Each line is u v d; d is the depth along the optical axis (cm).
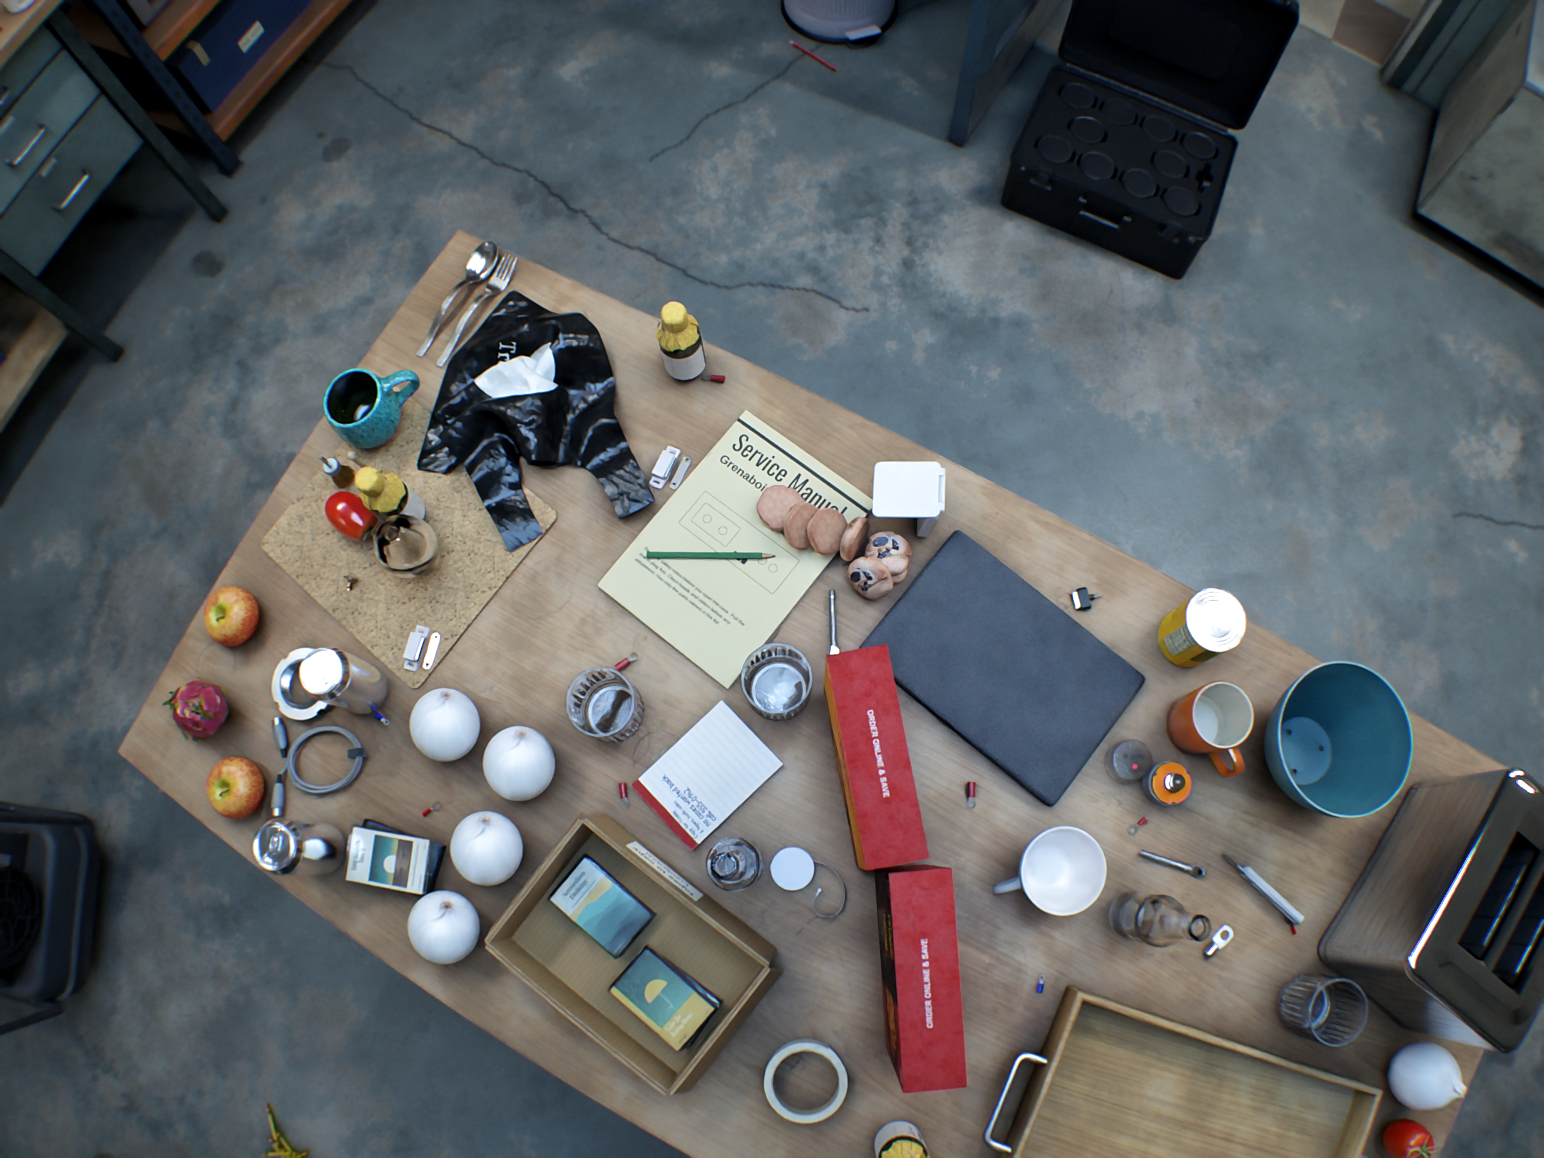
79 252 236.1
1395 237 223.5
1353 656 194.8
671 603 119.2
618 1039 101.8
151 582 207.9
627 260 225.6
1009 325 217.9
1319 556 201.1
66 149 181.9
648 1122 103.3
